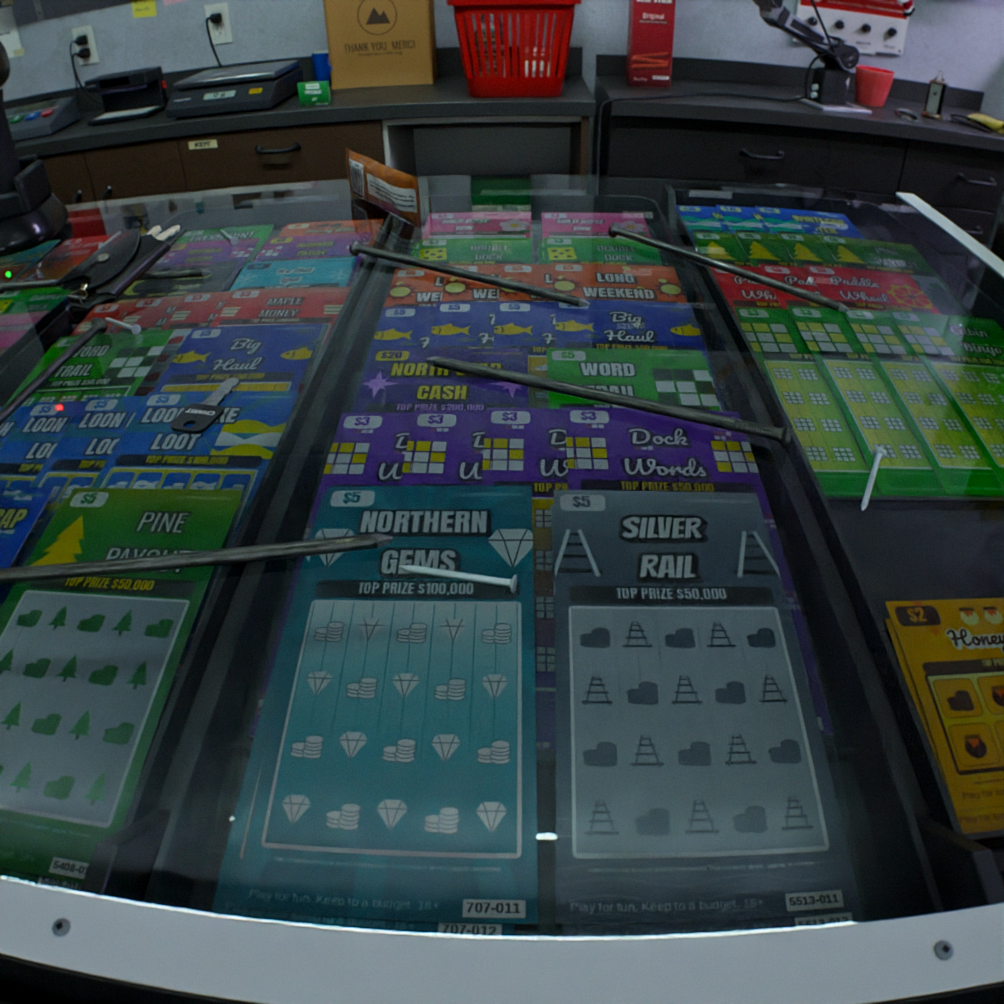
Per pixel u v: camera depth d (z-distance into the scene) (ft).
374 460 1.266
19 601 1.019
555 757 0.855
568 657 0.944
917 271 1.970
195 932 0.542
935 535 1.164
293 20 5.920
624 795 0.806
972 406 1.414
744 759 0.830
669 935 0.690
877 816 0.763
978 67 5.784
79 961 0.513
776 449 1.253
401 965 0.528
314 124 5.237
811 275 1.869
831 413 1.405
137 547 1.097
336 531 1.115
